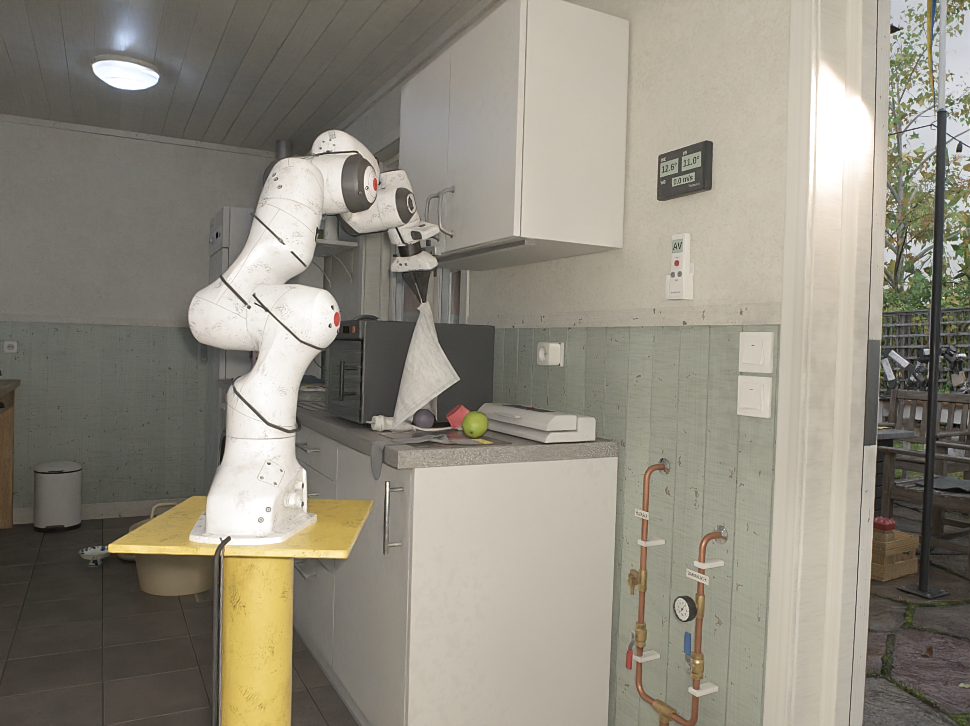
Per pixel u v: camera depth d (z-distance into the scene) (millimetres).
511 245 1866
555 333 2198
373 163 1497
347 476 2069
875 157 1448
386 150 3581
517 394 2390
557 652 1828
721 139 1619
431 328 1907
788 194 1436
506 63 1804
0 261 4172
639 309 1842
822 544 1437
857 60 1408
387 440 1757
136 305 4522
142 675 2405
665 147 1782
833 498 1440
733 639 1558
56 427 4332
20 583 3238
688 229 1707
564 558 1829
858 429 1426
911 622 3104
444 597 1675
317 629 2327
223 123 4254
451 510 1677
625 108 1902
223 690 1164
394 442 1725
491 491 1725
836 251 1430
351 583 2021
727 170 1602
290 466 1169
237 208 4207
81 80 3572
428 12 2752
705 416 1647
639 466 1845
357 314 3906
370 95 3707
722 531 1580
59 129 4291
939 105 8255
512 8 1782
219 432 4200
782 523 1434
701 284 1667
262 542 1052
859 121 1404
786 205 1440
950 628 3043
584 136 1844
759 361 1487
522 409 1950
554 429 1802
